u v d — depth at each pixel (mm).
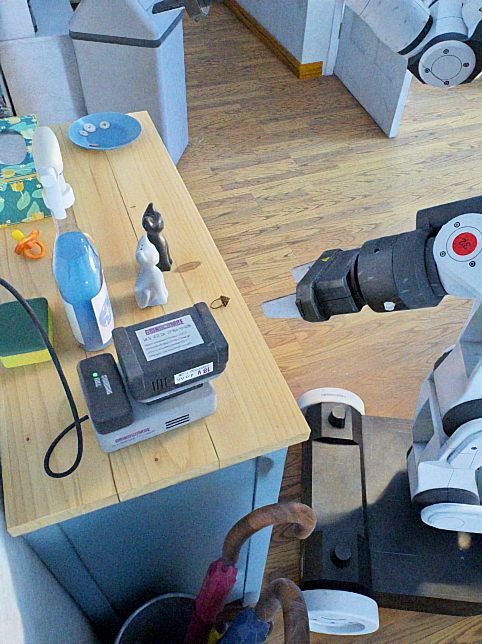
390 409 1674
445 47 742
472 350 902
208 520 805
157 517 730
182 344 587
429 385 1060
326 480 1309
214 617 788
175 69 2286
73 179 995
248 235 2233
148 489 610
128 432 605
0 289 800
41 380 691
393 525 1259
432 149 2716
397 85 2605
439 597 1157
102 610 923
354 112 2963
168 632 1075
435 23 770
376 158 2650
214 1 782
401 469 1355
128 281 817
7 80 2402
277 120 2888
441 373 969
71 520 646
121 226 905
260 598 595
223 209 2349
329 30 3079
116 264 842
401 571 1191
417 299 564
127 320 763
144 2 1998
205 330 602
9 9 2209
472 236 500
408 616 1285
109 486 597
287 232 2251
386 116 2758
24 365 707
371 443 1403
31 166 866
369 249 591
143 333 597
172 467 614
